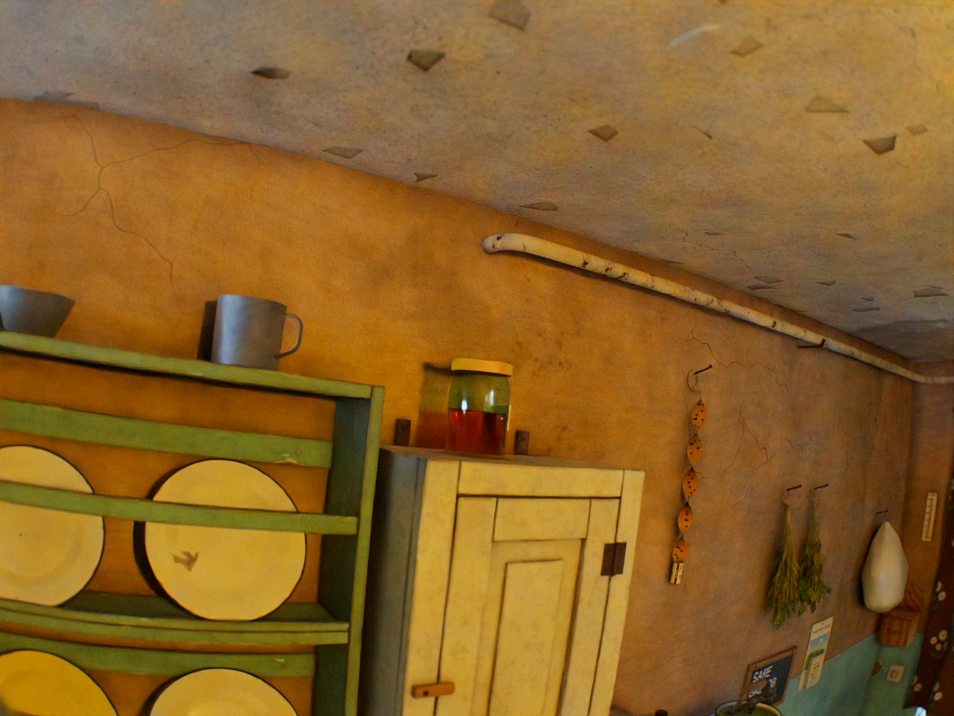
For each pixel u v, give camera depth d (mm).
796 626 1550
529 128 746
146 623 639
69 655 673
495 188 968
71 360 725
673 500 1265
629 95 634
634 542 899
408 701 705
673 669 1271
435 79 648
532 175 900
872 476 1804
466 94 675
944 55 409
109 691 708
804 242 1002
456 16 528
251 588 763
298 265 891
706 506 1322
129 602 705
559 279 1129
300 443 868
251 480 822
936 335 1546
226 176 839
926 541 1869
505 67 613
